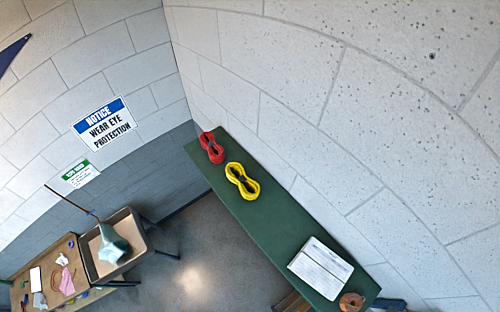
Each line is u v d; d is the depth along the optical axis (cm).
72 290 94.7
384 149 29.9
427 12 11.2
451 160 18.3
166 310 160.0
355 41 23.3
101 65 73.1
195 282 182.3
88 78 72.4
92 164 106.9
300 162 56.9
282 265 57.7
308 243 58.2
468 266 17.0
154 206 189.8
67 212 110.6
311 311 96.8
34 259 96.8
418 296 32.9
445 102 16.0
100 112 89.7
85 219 129.7
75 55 59.2
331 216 57.4
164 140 140.7
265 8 32.8
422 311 31.7
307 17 27.2
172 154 157.3
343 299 46.7
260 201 72.4
